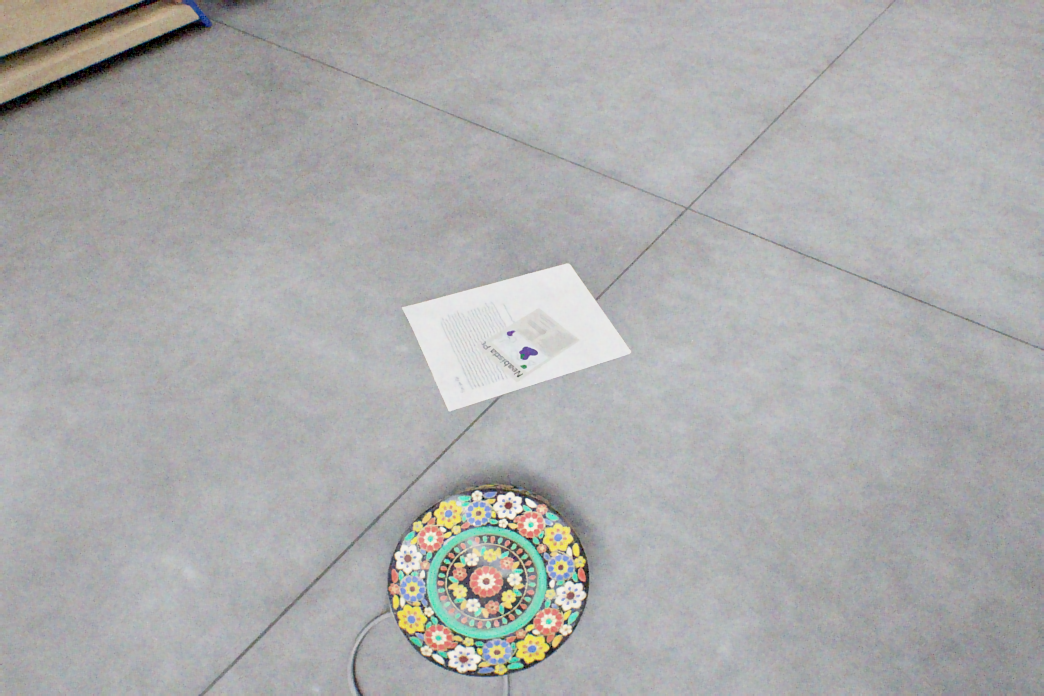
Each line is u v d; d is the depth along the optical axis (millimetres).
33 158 642
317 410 449
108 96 712
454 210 580
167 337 493
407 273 531
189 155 640
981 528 387
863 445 424
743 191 589
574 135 649
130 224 576
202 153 642
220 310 509
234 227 571
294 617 363
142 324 502
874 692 334
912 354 470
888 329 485
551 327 491
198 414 449
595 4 829
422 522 339
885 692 334
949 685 335
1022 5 806
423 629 302
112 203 595
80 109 697
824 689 335
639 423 437
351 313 505
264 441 434
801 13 803
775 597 364
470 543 323
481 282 523
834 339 480
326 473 418
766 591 367
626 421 439
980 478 408
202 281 530
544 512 341
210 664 348
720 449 424
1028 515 392
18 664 350
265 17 824
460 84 714
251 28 806
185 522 399
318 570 379
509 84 712
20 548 391
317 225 571
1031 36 757
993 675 338
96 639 357
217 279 531
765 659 345
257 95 708
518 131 655
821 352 472
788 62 730
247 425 442
